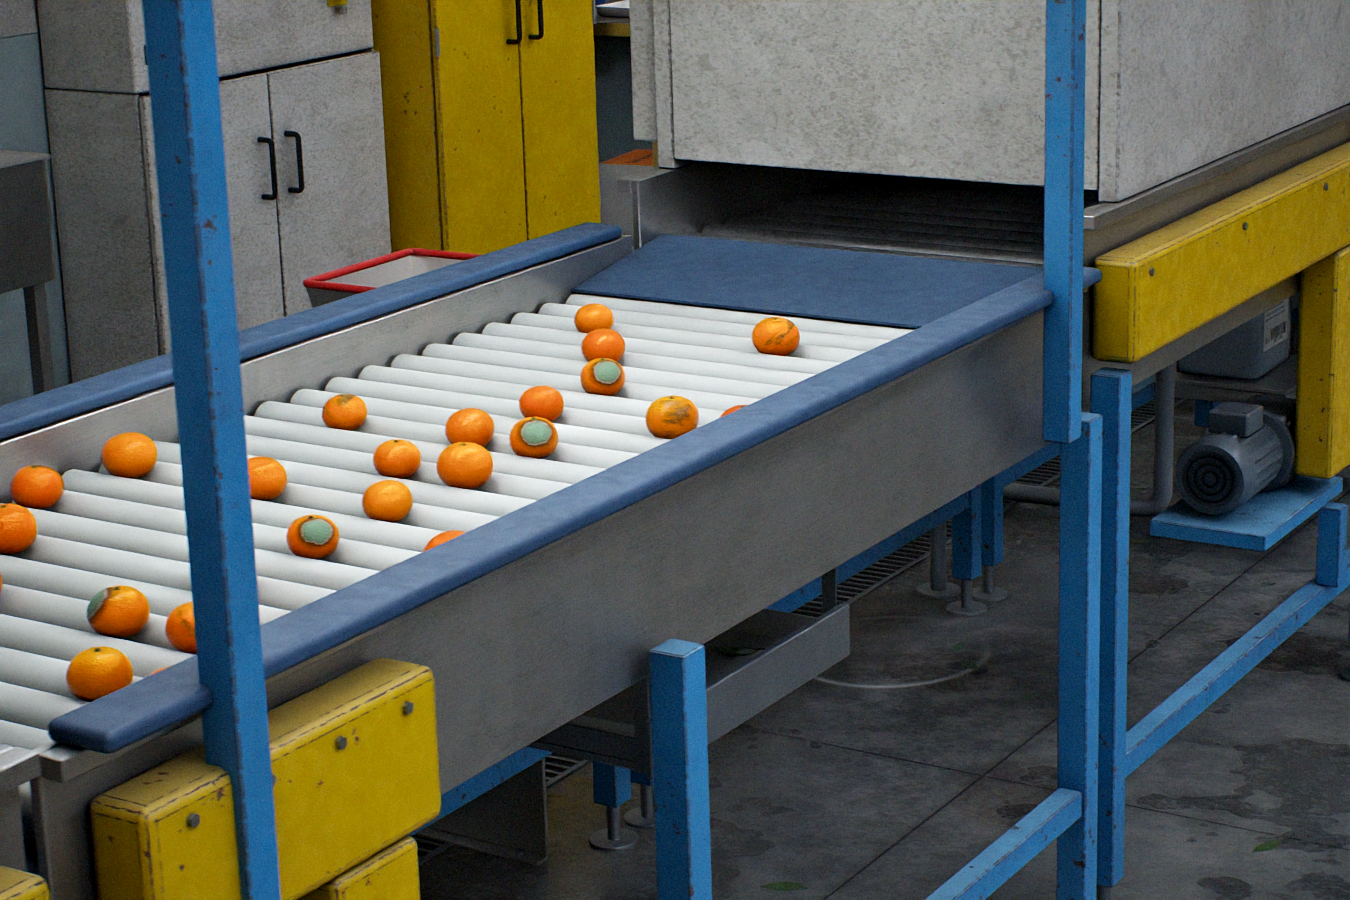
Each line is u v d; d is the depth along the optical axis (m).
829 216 4.252
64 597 2.646
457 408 3.352
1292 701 4.804
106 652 2.377
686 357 3.565
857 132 3.935
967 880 3.520
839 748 4.656
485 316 3.753
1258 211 4.064
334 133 6.753
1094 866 3.853
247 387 3.344
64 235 6.402
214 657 2.167
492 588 2.596
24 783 2.197
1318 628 5.167
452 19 6.878
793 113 3.985
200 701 2.166
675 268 3.957
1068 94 3.416
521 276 3.815
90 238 6.358
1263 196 4.108
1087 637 3.730
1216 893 4.056
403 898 2.412
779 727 4.759
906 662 5.056
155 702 2.144
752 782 4.523
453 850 4.293
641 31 4.153
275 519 2.908
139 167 6.217
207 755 2.199
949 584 5.467
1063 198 3.455
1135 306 3.706
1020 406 3.587
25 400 3.103
